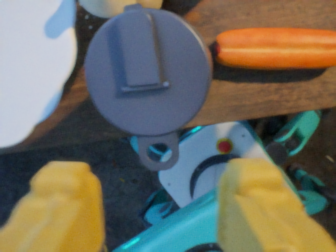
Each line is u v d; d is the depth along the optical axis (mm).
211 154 1007
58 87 370
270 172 112
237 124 974
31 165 1589
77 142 525
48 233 96
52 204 109
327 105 456
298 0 430
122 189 1550
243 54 427
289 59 418
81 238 107
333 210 1427
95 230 122
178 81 277
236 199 111
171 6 455
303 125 1024
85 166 120
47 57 363
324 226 1450
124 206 1570
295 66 423
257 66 431
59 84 369
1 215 1685
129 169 1520
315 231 98
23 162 1592
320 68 428
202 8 449
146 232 674
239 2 441
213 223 593
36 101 378
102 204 1585
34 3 351
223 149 987
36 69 368
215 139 994
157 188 1522
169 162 297
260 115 473
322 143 1364
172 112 284
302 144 1001
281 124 1370
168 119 286
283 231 95
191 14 453
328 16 429
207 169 986
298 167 1352
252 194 111
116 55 279
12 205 1661
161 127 289
